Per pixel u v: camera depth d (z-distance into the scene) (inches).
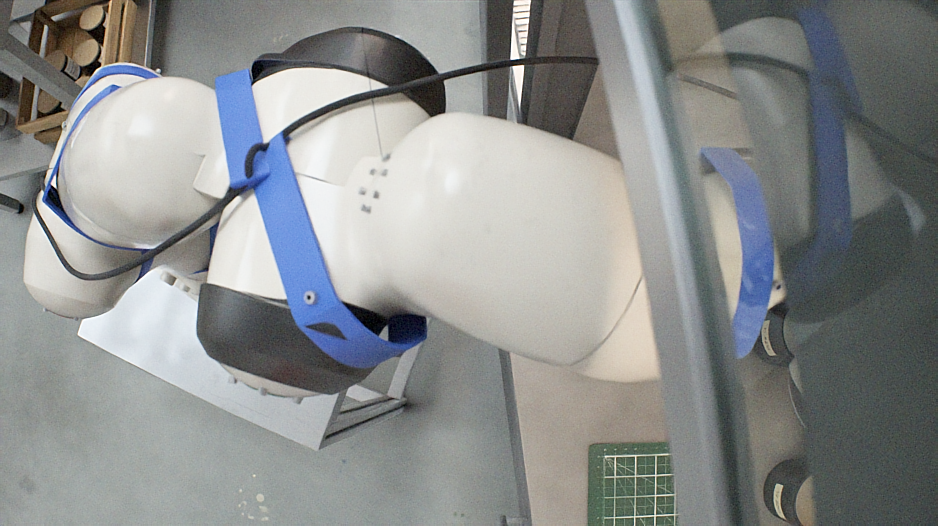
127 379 63.75
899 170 2.78
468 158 9.08
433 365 62.71
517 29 46.84
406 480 60.50
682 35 15.87
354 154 11.34
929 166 2.53
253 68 12.87
